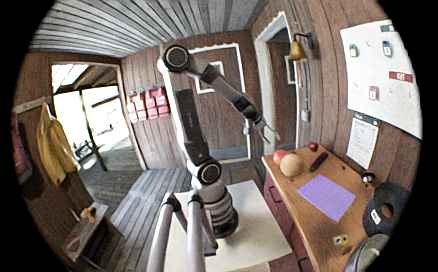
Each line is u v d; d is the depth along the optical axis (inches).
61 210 20.66
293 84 75.21
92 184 78.44
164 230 5.21
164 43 72.48
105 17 25.29
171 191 73.72
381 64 7.55
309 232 11.01
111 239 36.41
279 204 22.41
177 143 93.21
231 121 91.43
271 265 23.56
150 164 99.45
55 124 25.79
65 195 25.93
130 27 40.43
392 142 7.94
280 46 67.90
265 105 80.99
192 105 14.65
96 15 21.49
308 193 16.87
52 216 14.56
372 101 11.63
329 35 17.82
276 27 45.31
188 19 49.76
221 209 17.80
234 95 17.77
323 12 15.78
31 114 14.27
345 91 18.83
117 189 75.17
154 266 2.99
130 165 109.17
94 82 89.97
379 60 7.67
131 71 77.45
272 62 71.17
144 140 92.89
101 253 26.61
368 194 10.64
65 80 54.45
